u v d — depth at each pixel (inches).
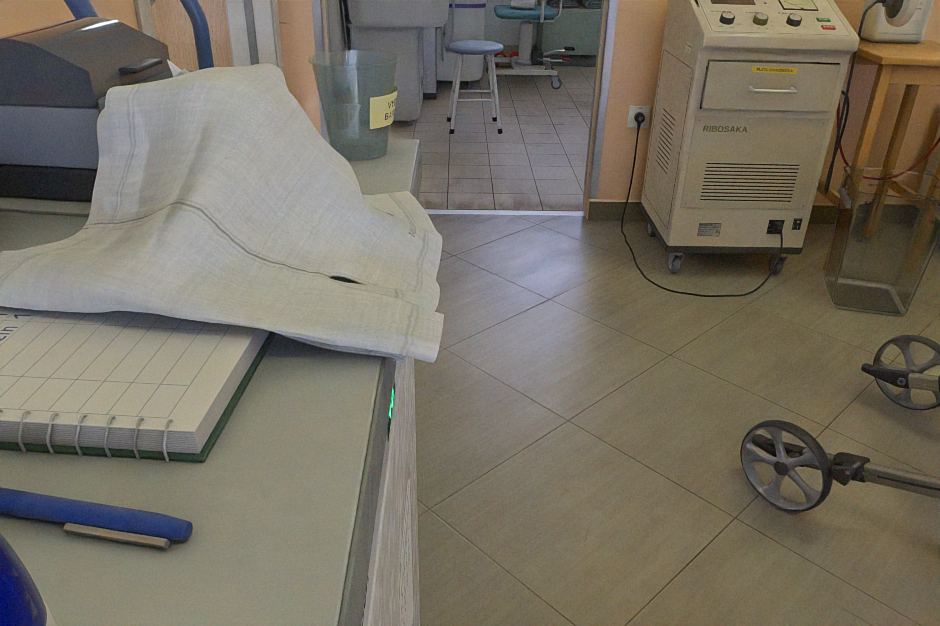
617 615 51.59
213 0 100.10
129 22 55.19
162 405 12.26
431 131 161.53
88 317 14.80
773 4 87.20
